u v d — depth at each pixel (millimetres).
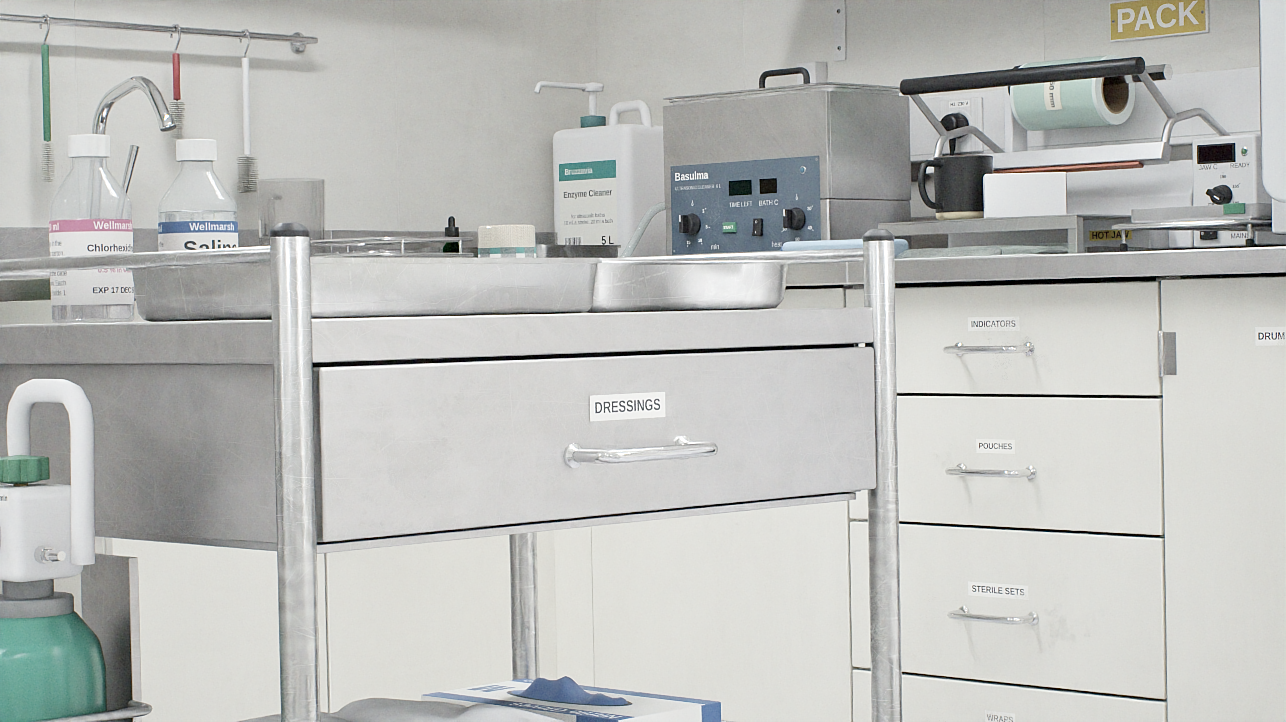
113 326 1806
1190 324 3181
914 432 3484
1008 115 3913
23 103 3879
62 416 1886
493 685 2303
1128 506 3251
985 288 3395
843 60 4310
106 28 3934
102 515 1854
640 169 4464
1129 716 3260
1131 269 3192
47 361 1865
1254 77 3720
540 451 1816
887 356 2076
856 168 3867
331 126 4286
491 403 1784
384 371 1718
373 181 4349
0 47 3852
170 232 2011
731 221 3956
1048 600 3340
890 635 2080
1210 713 3178
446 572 3826
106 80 3981
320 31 4270
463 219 4488
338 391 1691
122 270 1946
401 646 3766
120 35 3999
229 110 4142
